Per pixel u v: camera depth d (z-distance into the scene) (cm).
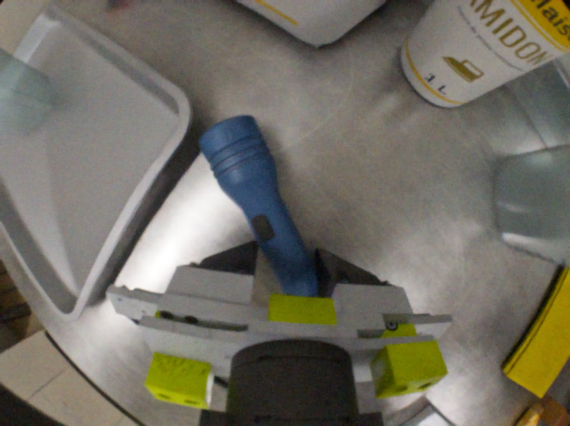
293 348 9.1
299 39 19.4
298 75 19.7
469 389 21.7
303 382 7.9
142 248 21.1
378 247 20.6
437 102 18.7
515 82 17.2
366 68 19.5
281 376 8.1
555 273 20.3
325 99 19.8
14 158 20.5
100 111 19.9
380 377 9.6
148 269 21.2
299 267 17.7
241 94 19.9
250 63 19.7
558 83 12.1
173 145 17.4
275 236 17.3
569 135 14.6
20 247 19.1
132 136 20.1
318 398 7.4
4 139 20.4
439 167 20.0
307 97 19.8
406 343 10.0
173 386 9.4
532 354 20.1
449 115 19.6
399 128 19.8
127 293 11.7
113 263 21.3
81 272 21.2
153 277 21.3
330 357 9.1
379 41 19.2
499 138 19.5
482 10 7.8
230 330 11.0
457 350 21.2
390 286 13.8
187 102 17.1
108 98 19.8
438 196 20.2
